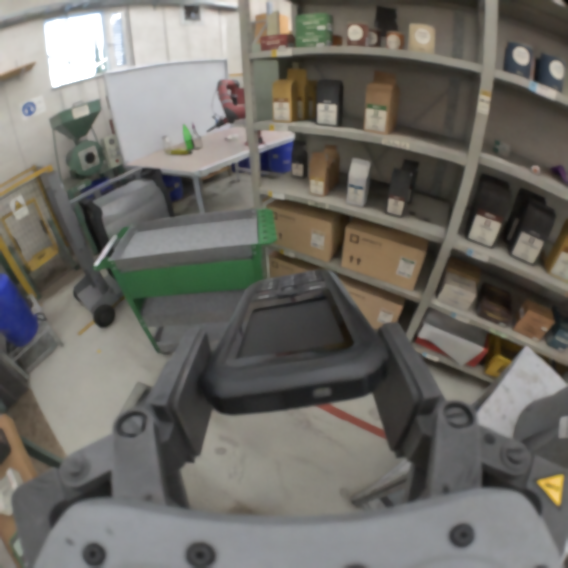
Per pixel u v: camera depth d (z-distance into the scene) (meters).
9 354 1.358
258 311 0.136
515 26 0.523
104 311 1.743
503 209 0.819
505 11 0.468
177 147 2.608
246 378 0.078
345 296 0.128
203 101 2.776
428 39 0.606
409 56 0.652
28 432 1.129
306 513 0.956
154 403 0.065
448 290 1.151
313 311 0.121
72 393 1.391
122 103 2.007
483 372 1.247
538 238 0.774
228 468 1.129
